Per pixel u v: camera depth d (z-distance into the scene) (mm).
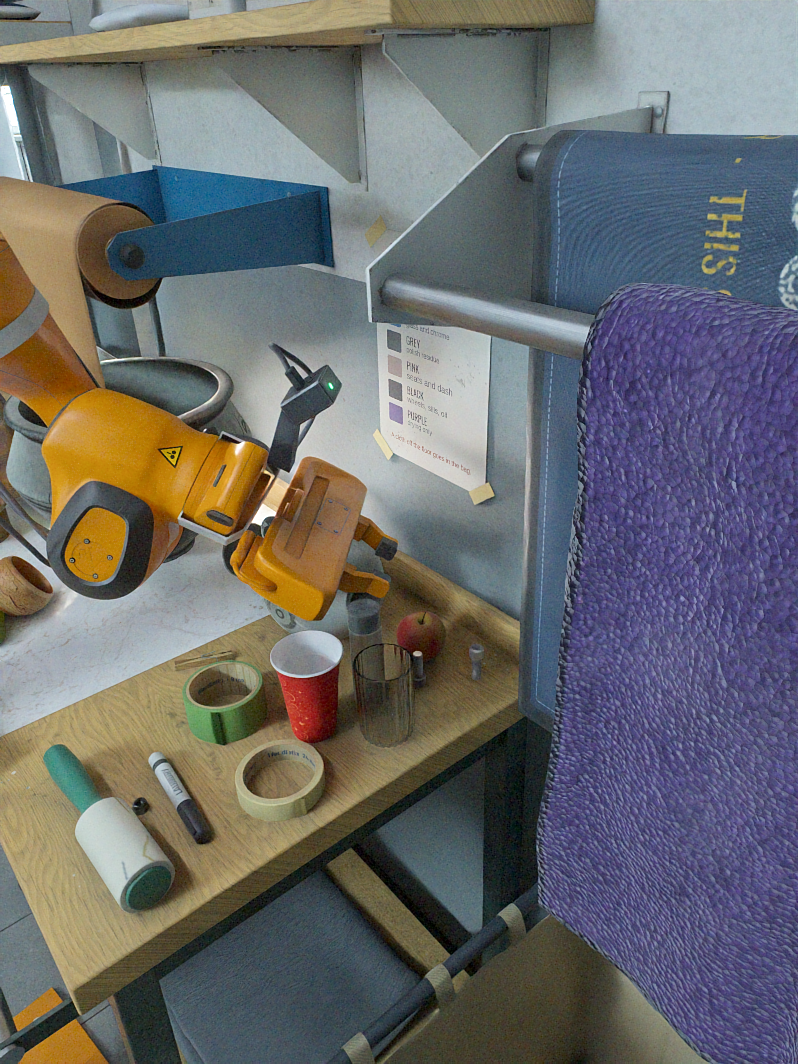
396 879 1631
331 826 816
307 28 636
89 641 1088
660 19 642
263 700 931
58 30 1335
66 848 795
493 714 938
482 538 1038
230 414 1192
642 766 479
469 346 933
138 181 1381
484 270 611
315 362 1211
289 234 1049
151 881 718
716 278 488
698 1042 516
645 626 442
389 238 980
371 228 999
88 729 940
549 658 736
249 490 655
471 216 584
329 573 680
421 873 1528
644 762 477
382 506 1200
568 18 665
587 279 561
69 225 933
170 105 1292
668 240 503
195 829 789
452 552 1100
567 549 669
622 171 514
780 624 373
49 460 692
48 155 1728
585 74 707
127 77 1309
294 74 884
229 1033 1251
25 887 759
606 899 555
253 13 683
